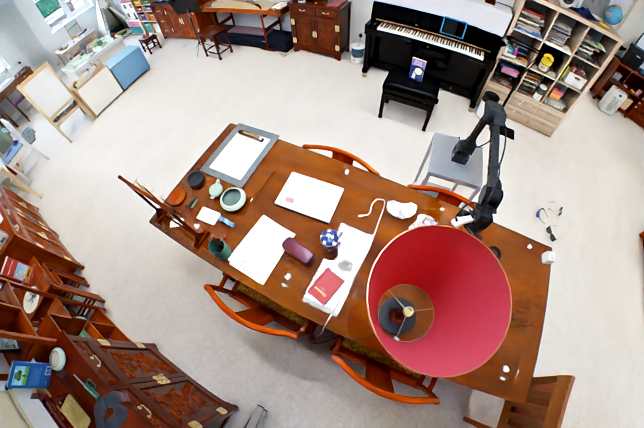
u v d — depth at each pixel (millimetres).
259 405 1532
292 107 2985
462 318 764
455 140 1636
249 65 3507
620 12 1374
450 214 1346
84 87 2806
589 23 1565
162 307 1886
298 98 3066
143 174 2576
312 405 1551
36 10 3000
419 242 770
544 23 1977
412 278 963
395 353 624
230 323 1841
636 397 1238
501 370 946
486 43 2310
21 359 779
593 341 1577
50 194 2503
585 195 2311
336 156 1637
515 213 2236
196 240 1252
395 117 2868
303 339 1786
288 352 1739
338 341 1214
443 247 774
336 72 3327
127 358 1249
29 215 1942
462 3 2111
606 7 1472
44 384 783
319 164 1526
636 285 1755
